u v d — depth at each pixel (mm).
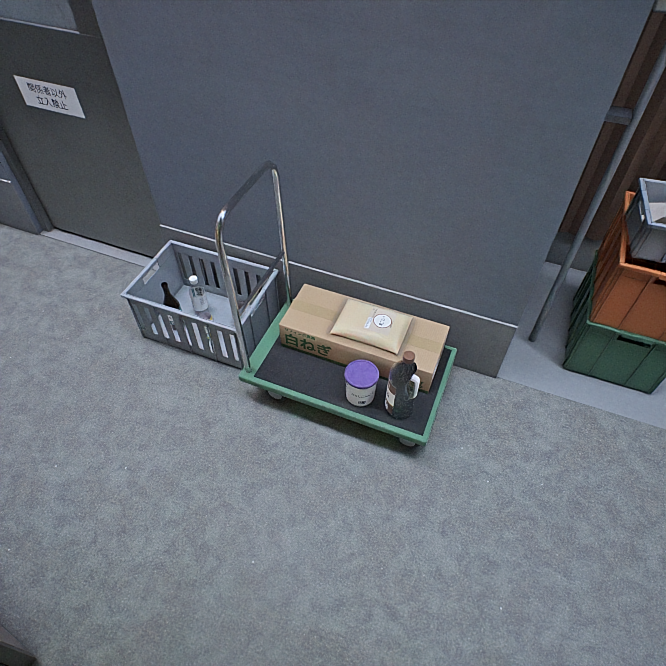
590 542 1727
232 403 2074
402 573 1665
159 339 2253
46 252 2652
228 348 2093
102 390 2113
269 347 2057
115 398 2089
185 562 1686
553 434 1985
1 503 1812
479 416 2036
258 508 1800
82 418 2029
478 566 1678
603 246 2150
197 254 2277
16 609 1598
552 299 2071
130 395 2098
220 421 2021
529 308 2404
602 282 1941
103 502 1814
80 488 1847
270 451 1939
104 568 1674
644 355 1968
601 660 1512
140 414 2041
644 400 2083
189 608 1600
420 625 1570
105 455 1929
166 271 2315
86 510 1796
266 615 1587
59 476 1876
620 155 1586
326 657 1517
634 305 1821
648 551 1708
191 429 1998
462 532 1748
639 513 1789
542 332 2311
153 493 1835
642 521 1772
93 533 1746
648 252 1708
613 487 1849
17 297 2448
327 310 2002
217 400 2083
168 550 1710
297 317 1980
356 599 1616
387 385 1775
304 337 1954
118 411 2050
